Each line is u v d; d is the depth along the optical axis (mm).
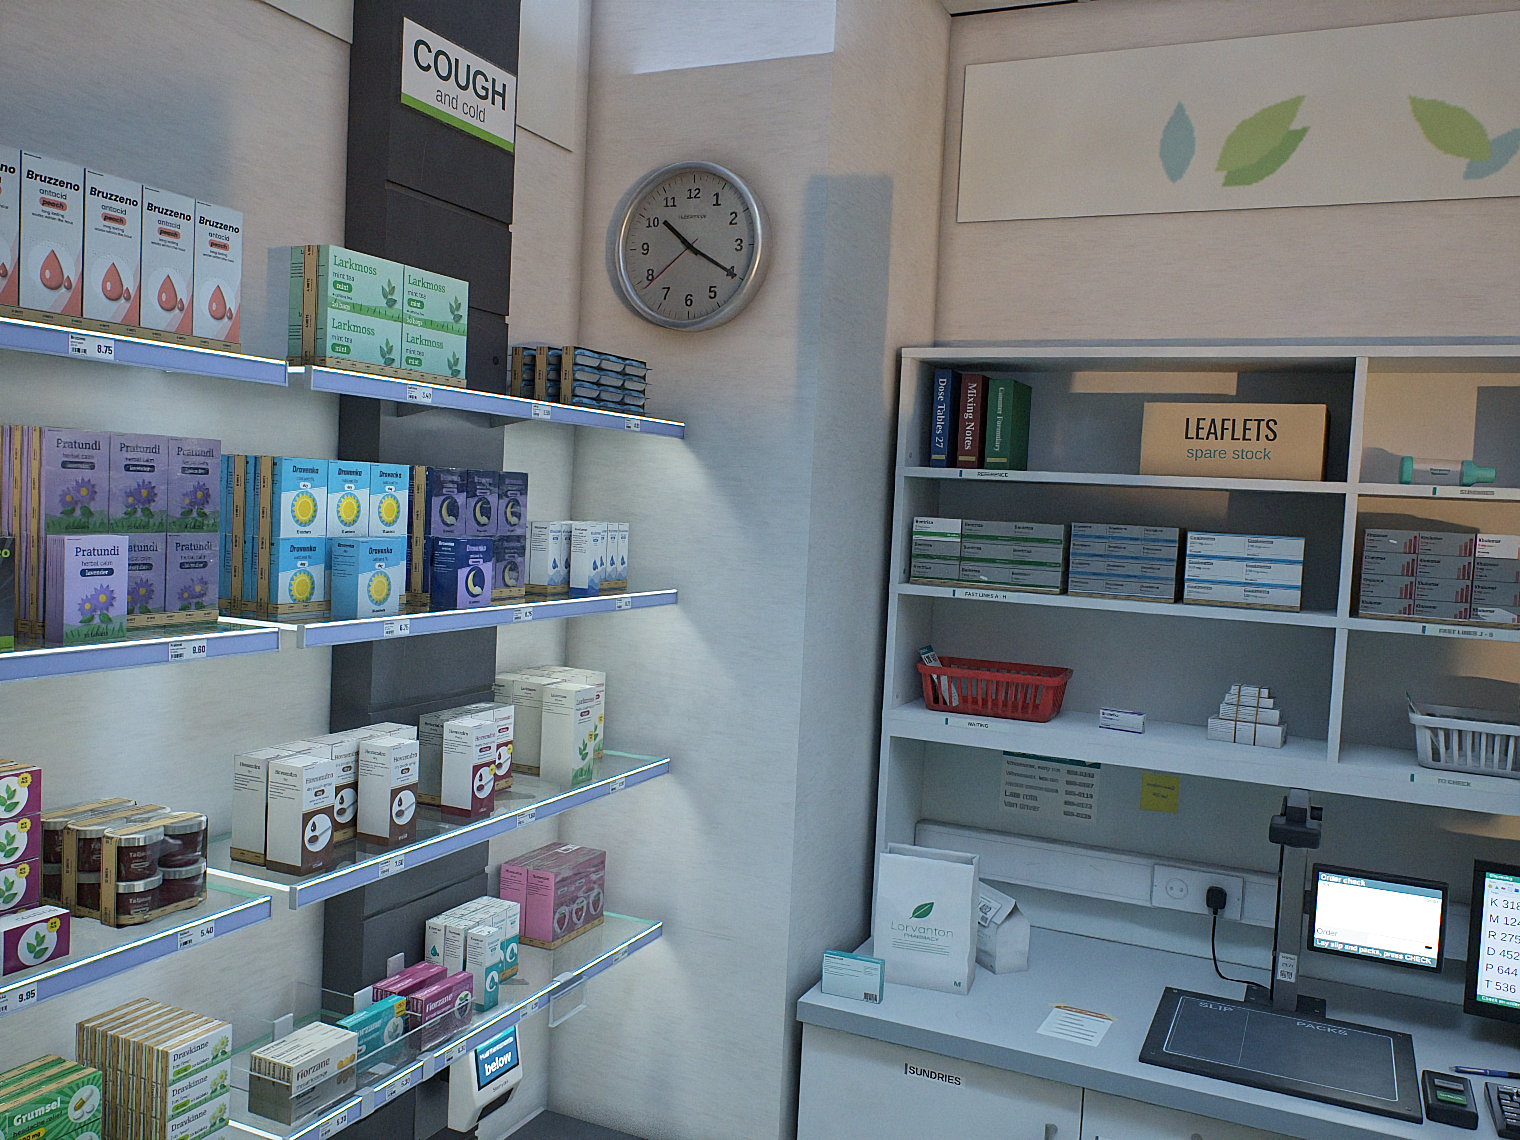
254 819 1586
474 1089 1983
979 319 2782
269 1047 1596
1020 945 2480
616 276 2389
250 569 1577
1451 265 2401
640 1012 2414
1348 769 2250
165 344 1295
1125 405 2641
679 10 2317
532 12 2219
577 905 2258
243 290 1693
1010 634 2757
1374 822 2467
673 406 2346
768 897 2295
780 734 2275
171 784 1641
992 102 2750
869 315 2444
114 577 1291
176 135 1582
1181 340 2607
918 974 2370
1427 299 2419
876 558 2576
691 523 2338
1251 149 2536
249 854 1590
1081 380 2677
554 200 2328
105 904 1348
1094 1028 2221
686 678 2352
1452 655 2404
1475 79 2370
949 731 2553
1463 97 2379
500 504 1963
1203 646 2591
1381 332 2453
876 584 2586
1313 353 2253
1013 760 2759
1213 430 2361
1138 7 2623
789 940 2286
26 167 1178
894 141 2507
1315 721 2507
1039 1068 2105
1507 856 2374
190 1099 1425
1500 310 2369
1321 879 2280
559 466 2400
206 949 1711
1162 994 2371
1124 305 2653
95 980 1271
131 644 1283
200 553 1432
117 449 1326
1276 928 2347
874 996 2285
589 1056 2466
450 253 1950
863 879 2637
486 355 2048
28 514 1265
